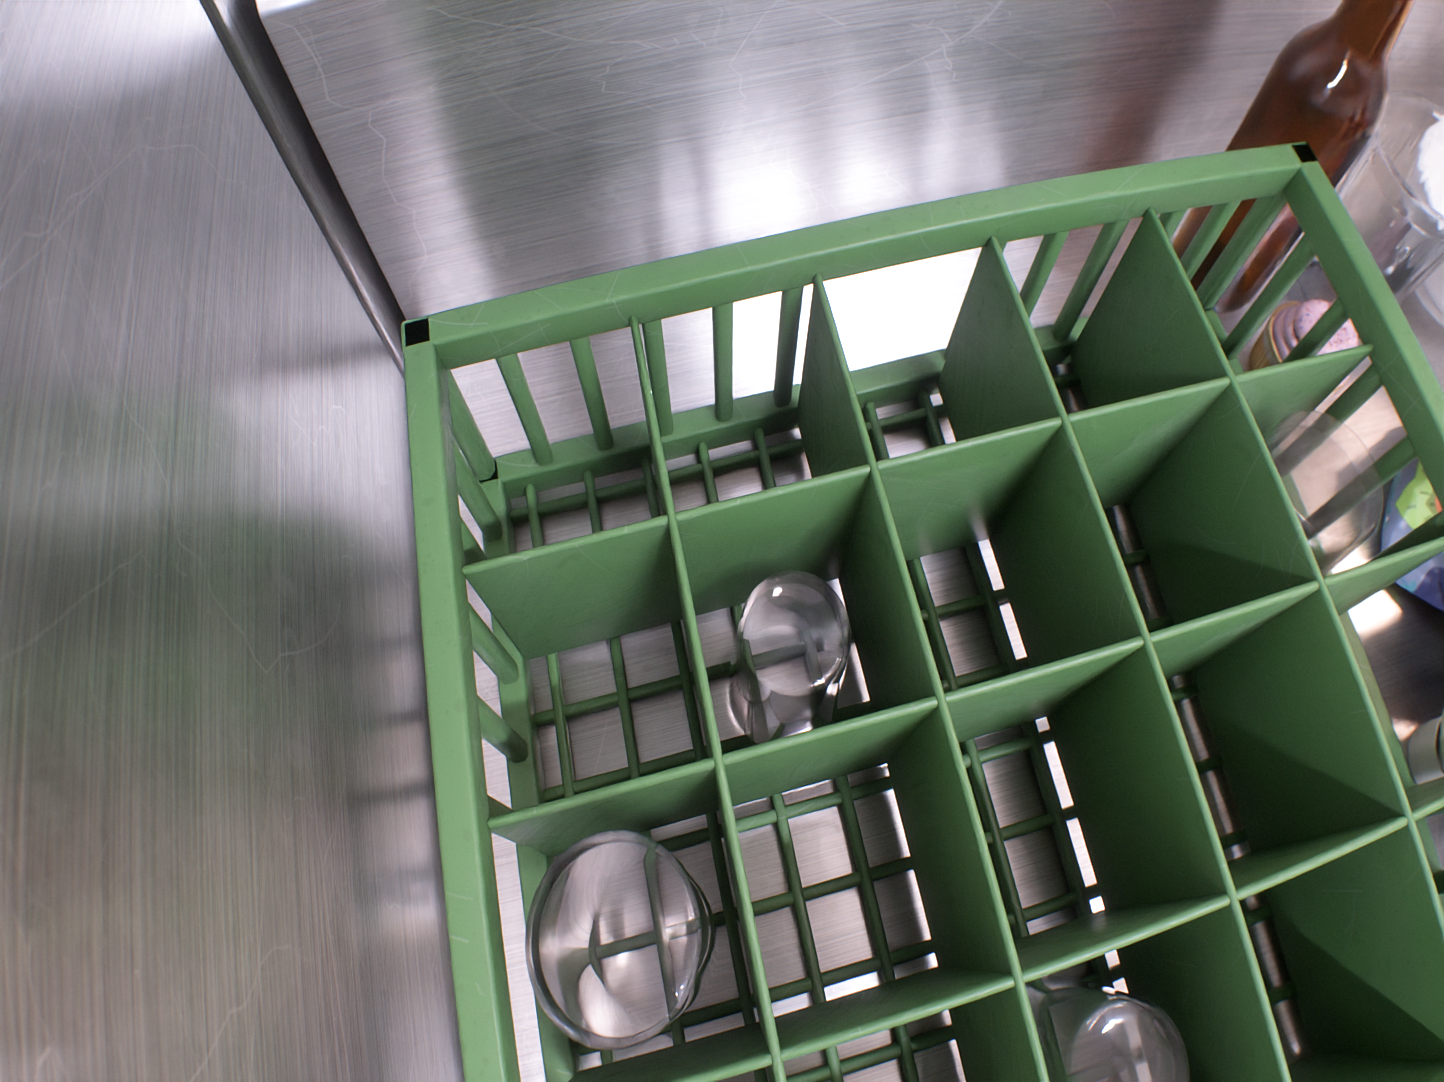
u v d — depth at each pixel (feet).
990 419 1.411
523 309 1.197
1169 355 1.330
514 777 1.353
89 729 0.576
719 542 1.225
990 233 1.278
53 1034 0.469
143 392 0.726
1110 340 1.497
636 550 1.177
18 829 0.482
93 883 0.546
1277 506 1.139
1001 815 1.391
